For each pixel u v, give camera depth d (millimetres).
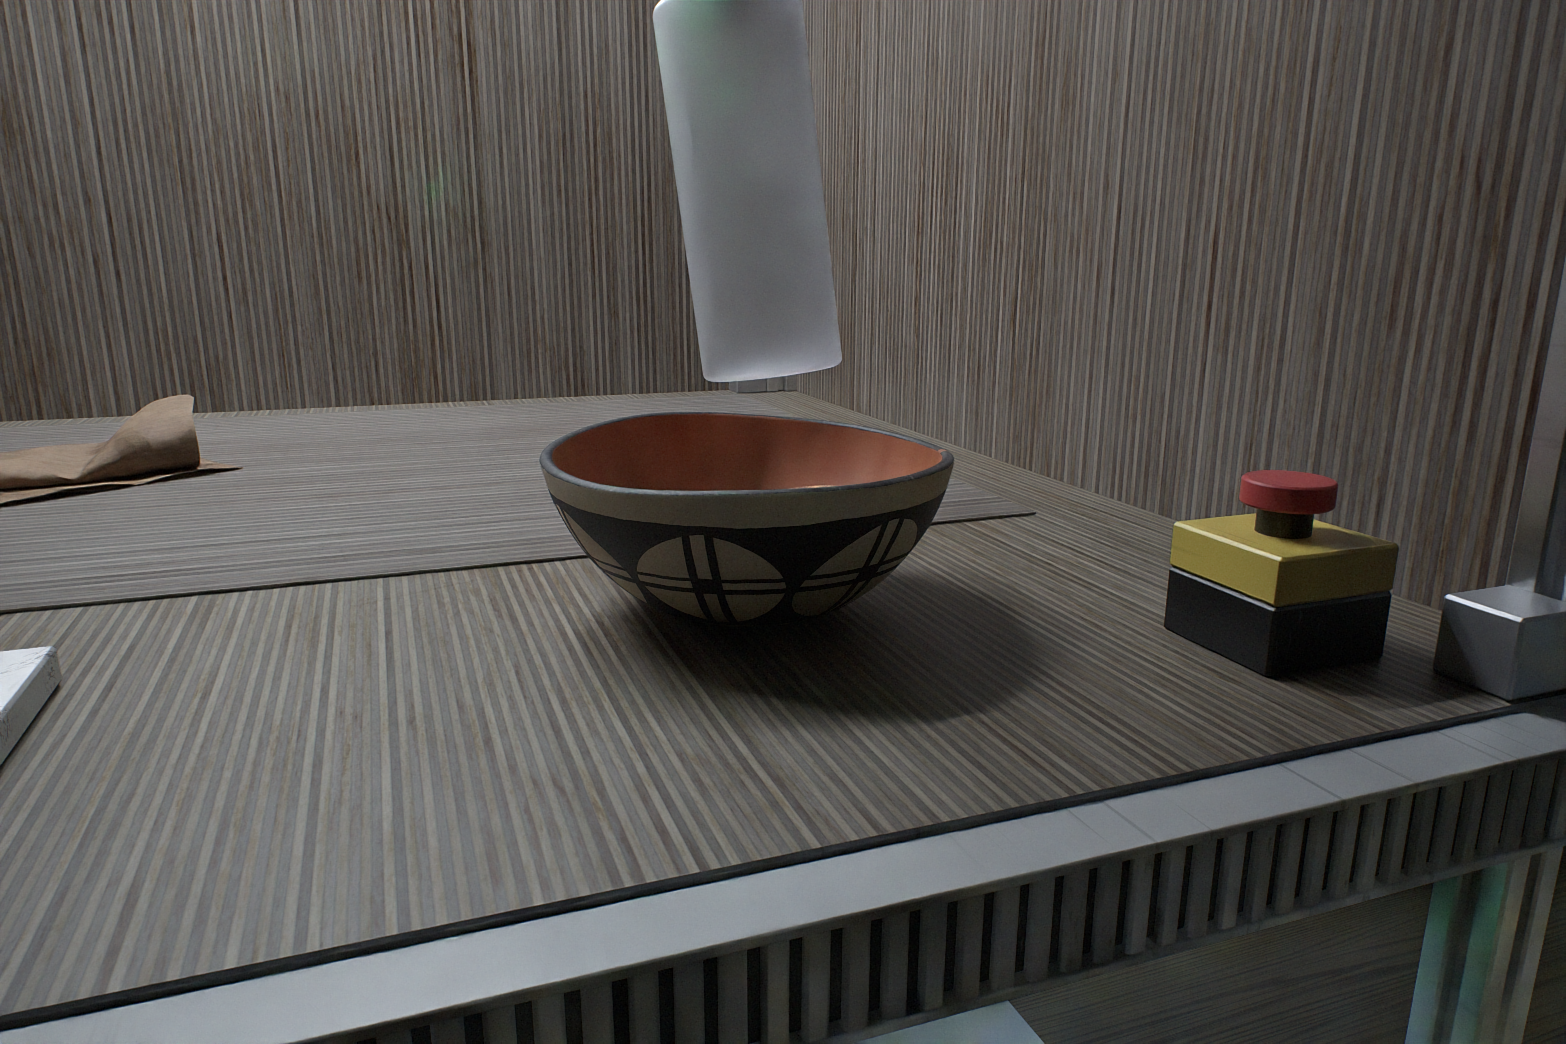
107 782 367
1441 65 524
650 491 446
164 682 452
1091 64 772
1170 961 1395
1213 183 671
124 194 1102
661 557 460
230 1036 254
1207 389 692
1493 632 441
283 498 772
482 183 1222
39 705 420
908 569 616
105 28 1064
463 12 1173
